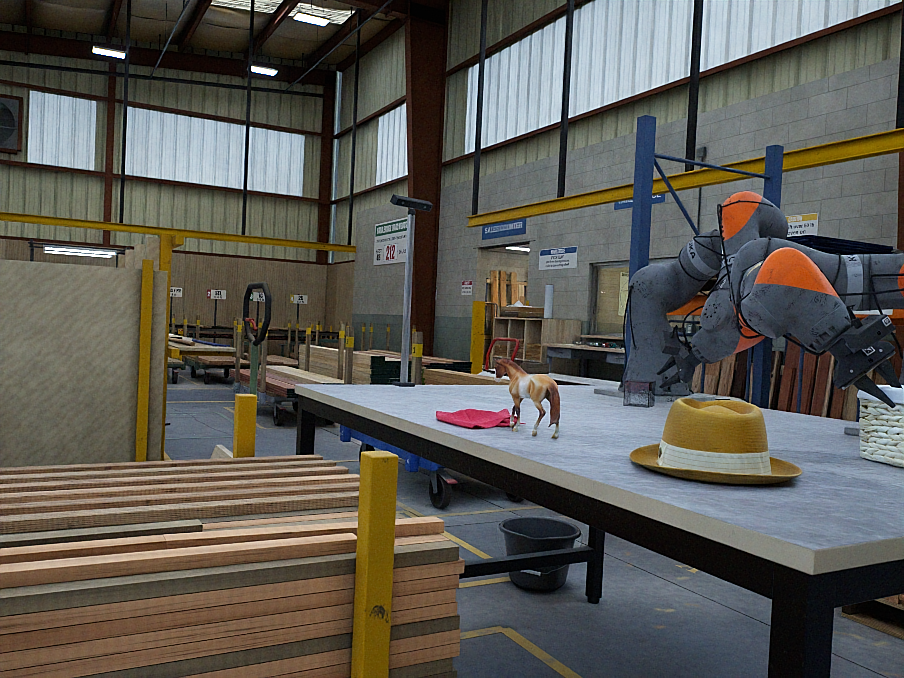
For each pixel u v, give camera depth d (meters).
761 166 6.249
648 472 1.216
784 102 7.596
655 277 2.538
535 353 10.193
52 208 16.646
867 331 1.325
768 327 1.469
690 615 2.976
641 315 2.557
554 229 10.938
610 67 10.203
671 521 0.994
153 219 17.644
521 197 11.715
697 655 2.608
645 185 4.205
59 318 3.695
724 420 1.167
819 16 7.462
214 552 0.983
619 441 1.543
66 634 0.880
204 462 1.571
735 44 8.365
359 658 1.013
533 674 2.407
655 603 3.090
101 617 0.897
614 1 10.170
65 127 16.691
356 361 7.903
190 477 1.419
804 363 7.215
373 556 1.005
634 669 2.477
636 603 3.080
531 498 1.294
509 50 12.469
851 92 6.968
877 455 1.420
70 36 16.661
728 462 1.157
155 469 1.474
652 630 2.808
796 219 7.432
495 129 12.771
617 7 10.120
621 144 9.722
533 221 11.411
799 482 1.191
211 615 0.958
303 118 19.246
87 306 3.752
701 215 8.509
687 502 1.012
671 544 1.007
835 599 0.850
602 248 9.991
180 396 9.724
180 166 17.865
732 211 2.240
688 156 6.925
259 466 1.556
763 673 2.492
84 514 1.132
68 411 3.733
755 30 8.130
